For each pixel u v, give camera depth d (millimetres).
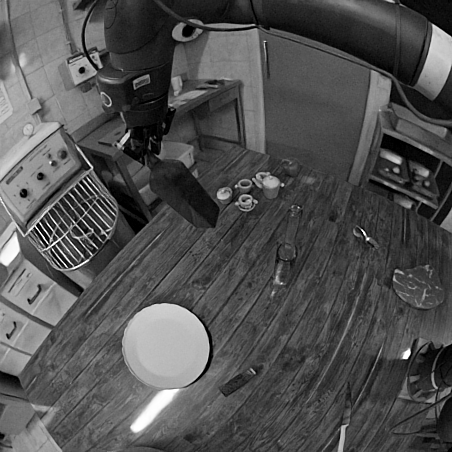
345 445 210
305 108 1542
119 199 1772
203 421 348
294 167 852
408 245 580
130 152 320
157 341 515
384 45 98
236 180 935
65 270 695
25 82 682
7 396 347
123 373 447
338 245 649
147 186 1387
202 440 304
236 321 542
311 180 877
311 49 1130
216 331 529
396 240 607
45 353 458
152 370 454
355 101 1227
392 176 1032
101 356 481
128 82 191
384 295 494
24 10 325
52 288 901
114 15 118
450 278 426
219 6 166
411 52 81
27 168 610
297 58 1251
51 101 936
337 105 1348
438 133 778
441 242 536
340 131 1490
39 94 831
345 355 412
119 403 375
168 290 631
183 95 1446
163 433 317
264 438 293
